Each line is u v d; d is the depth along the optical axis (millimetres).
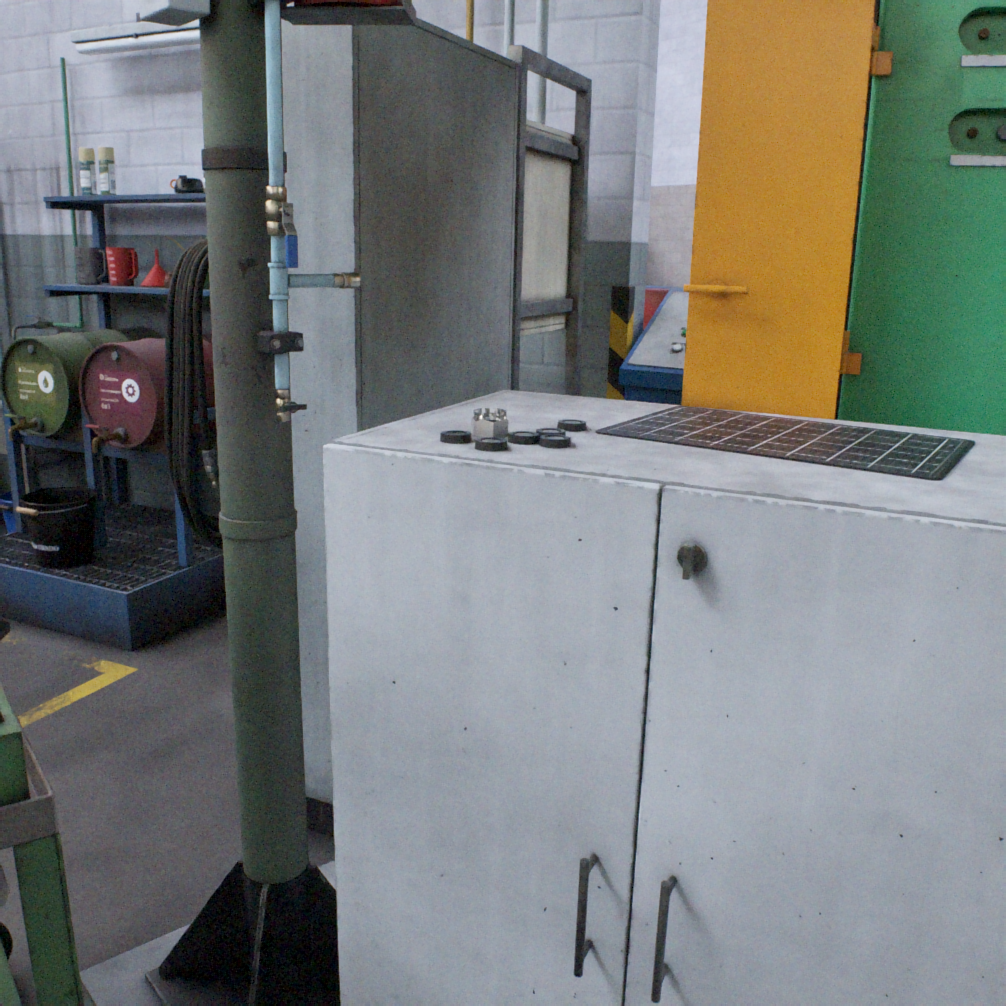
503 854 1227
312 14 1355
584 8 3106
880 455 1195
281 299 1399
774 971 1101
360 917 1362
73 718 2880
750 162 1452
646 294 10329
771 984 1107
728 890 1103
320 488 2098
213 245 1426
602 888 1175
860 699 987
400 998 1366
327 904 1765
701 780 1085
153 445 3584
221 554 3762
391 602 1210
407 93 2029
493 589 1143
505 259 2586
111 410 3541
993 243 1499
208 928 1797
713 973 1137
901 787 989
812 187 1434
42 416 3707
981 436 1363
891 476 1093
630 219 3205
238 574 1550
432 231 2205
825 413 1508
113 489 4429
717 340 1532
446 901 1286
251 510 1517
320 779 2297
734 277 1500
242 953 1807
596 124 3179
